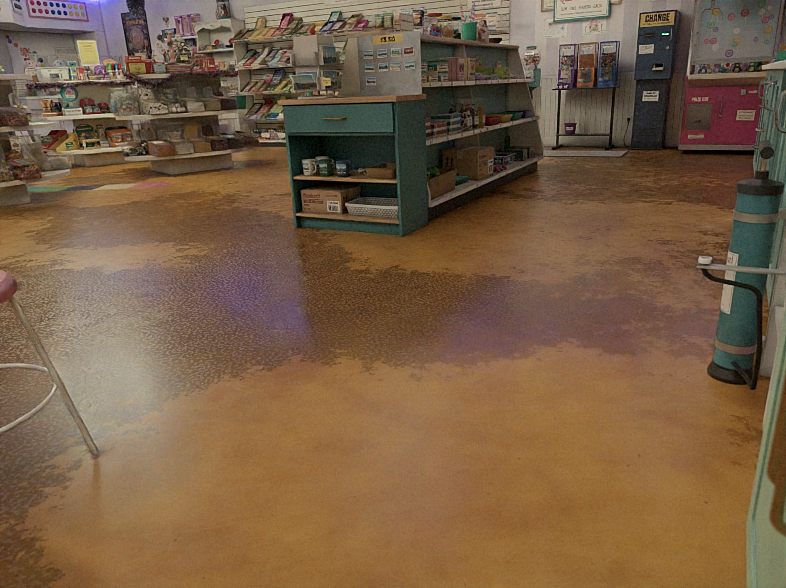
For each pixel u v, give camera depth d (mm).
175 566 1123
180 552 1157
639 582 1042
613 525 1177
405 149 3383
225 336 2176
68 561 1147
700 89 6225
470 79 4395
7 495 1348
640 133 7012
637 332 2054
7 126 4981
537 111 7798
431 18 8067
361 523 1212
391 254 3140
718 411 1555
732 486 1272
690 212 3782
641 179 5055
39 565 1140
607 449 1417
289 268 2973
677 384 1699
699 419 1523
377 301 2462
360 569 1097
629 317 2184
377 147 3754
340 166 3576
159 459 1456
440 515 1225
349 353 1991
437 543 1151
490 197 4565
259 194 5159
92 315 2448
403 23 3956
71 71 7481
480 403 1645
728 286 1640
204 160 6913
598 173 5470
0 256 3458
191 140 6799
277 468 1401
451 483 1321
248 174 6449
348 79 3720
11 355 2095
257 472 1390
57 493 1347
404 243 3347
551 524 1187
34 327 2346
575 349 1946
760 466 953
